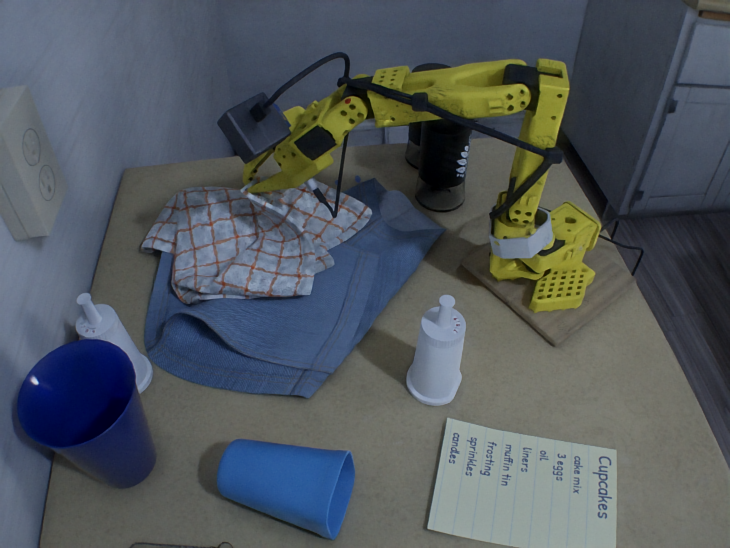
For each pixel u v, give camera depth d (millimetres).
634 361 553
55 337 531
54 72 558
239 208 640
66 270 572
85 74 650
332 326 577
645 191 1854
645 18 1591
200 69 1460
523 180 477
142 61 908
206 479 472
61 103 577
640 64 1669
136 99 868
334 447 495
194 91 1363
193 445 494
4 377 425
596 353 561
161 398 527
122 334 490
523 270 587
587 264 632
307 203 645
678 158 1764
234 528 443
